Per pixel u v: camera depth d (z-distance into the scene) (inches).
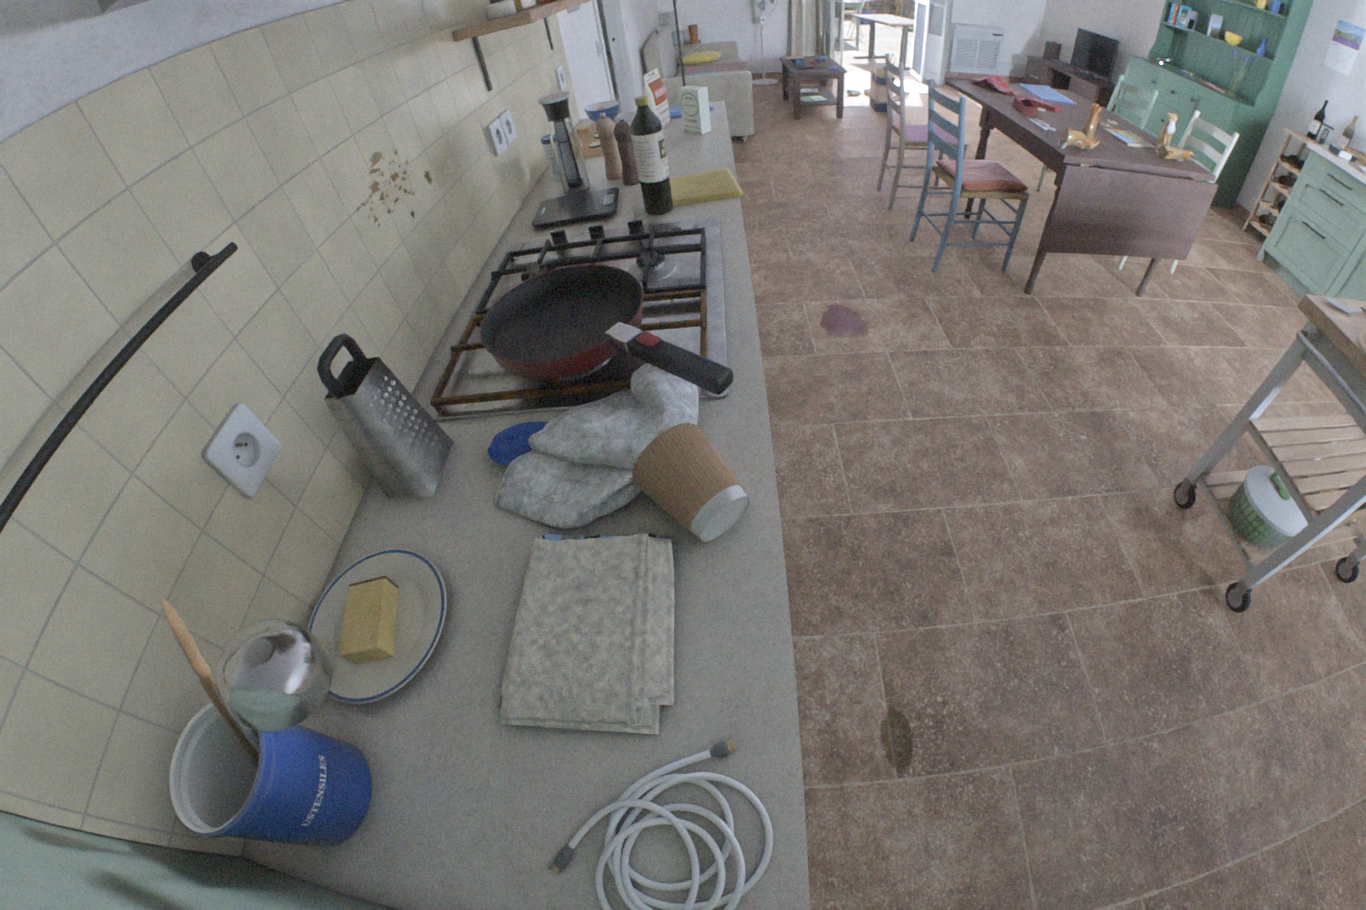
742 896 14.30
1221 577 50.29
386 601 21.48
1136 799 37.90
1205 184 64.54
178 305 14.42
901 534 61.60
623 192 50.87
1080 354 78.68
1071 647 49.35
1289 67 78.17
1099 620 50.59
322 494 24.22
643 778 16.99
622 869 14.81
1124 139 73.07
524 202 52.91
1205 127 74.03
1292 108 82.87
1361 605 42.08
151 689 13.31
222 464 17.67
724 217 44.25
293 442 22.34
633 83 126.76
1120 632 49.18
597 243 40.61
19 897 3.82
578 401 30.08
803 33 203.26
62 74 8.94
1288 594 46.41
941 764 44.42
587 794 16.96
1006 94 93.16
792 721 17.99
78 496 11.52
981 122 94.37
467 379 32.83
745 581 21.93
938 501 63.92
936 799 42.40
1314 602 44.65
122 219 12.63
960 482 65.34
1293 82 79.32
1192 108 108.07
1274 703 39.18
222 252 16.26
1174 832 34.74
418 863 15.41
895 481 66.72
